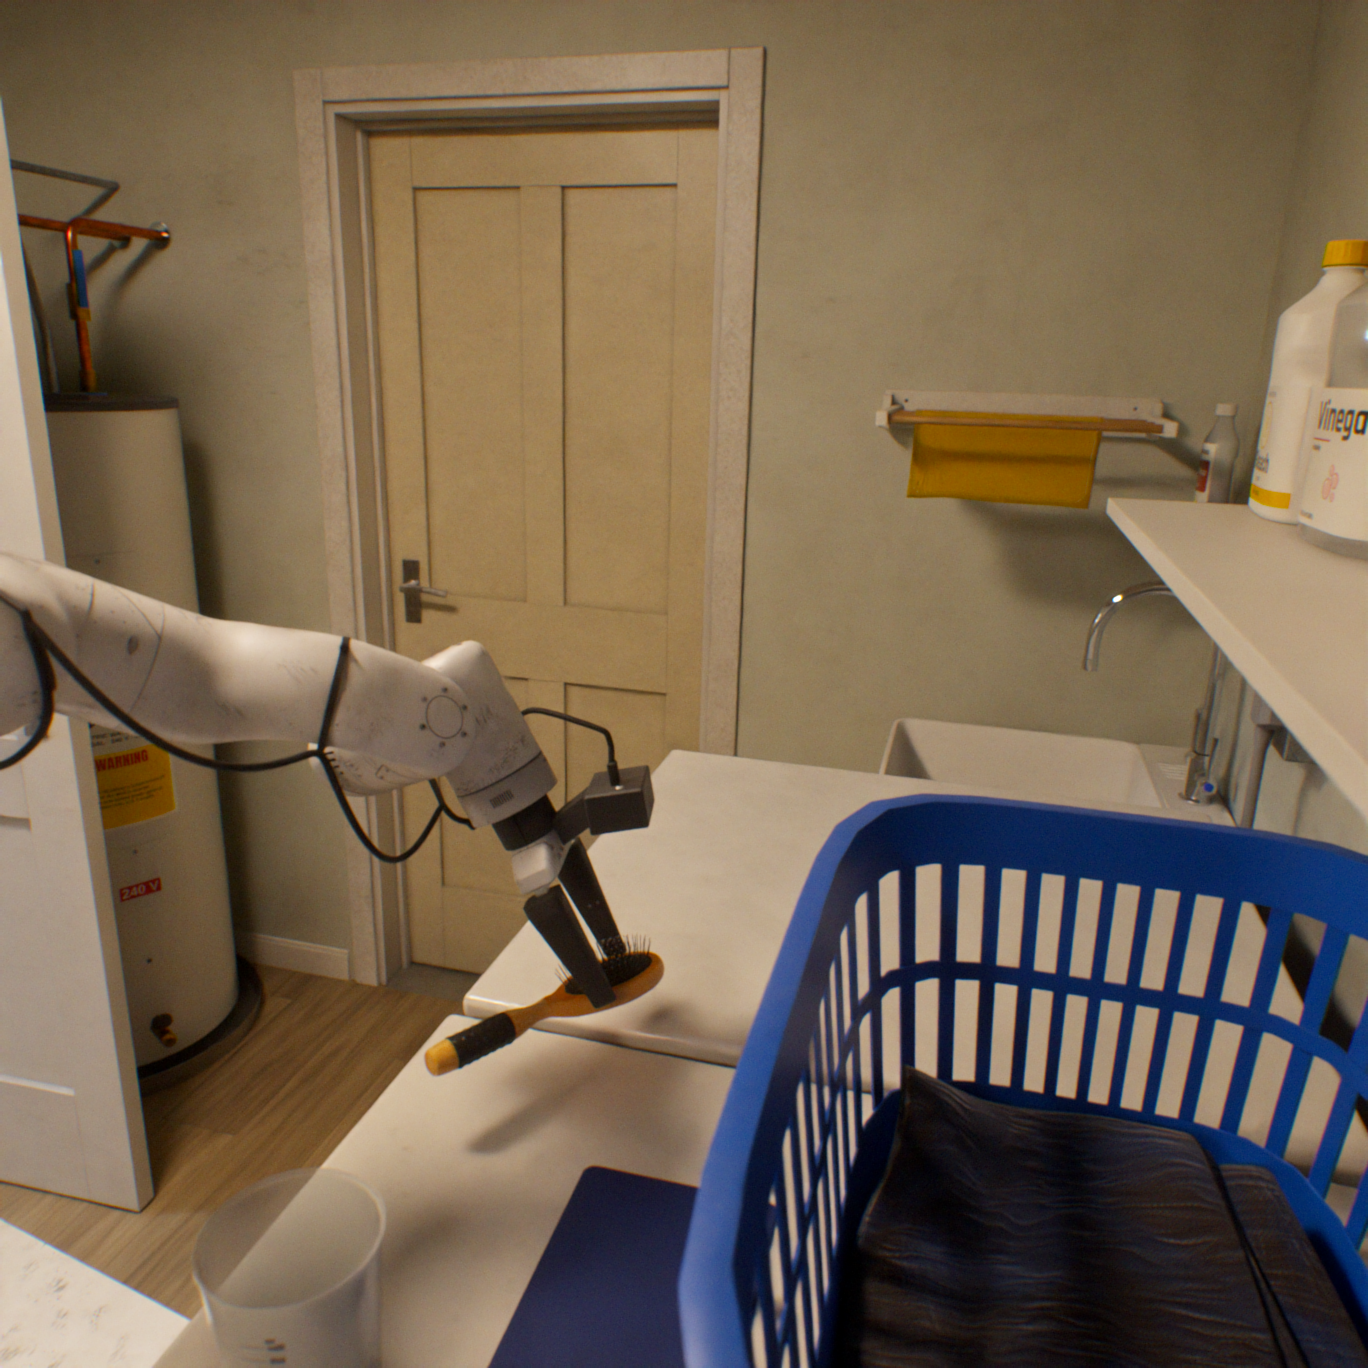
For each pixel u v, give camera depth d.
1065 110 1.808
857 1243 0.650
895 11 1.835
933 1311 0.617
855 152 1.910
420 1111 0.806
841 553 2.109
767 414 2.075
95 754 2.092
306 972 2.749
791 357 2.034
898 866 0.738
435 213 2.265
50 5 2.238
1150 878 0.723
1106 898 0.732
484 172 2.201
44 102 2.301
